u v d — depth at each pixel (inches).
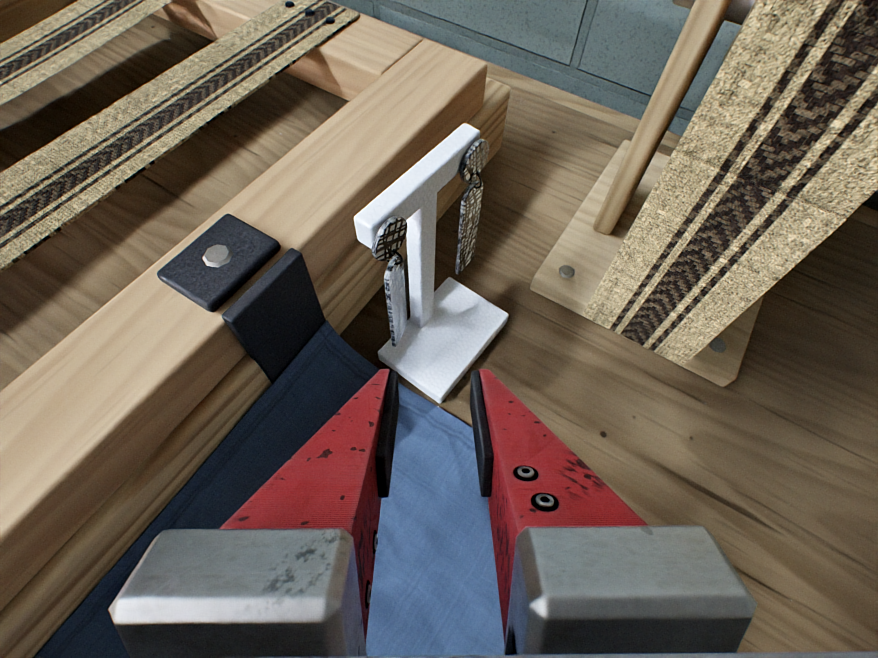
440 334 10.19
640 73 14.25
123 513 6.88
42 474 5.87
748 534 8.63
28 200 8.03
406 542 8.35
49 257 11.33
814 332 10.86
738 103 4.94
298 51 10.46
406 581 8.05
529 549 2.18
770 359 10.47
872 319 11.09
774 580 8.26
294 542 2.19
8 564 5.76
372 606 7.85
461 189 12.45
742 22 7.46
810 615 8.01
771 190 5.29
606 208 10.76
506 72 15.65
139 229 11.84
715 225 5.97
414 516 8.57
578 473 2.95
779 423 9.72
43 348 10.11
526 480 2.87
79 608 6.98
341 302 9.62
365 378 9.68
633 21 13.34
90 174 8.38
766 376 10.26
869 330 10.93
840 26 4.24
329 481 2.87
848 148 4.70
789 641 7.81
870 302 11.34
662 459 9.28
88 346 6.77
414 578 8.07
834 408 9.93
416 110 9.67
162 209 12.20
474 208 8.59
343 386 9.50
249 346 7.45
